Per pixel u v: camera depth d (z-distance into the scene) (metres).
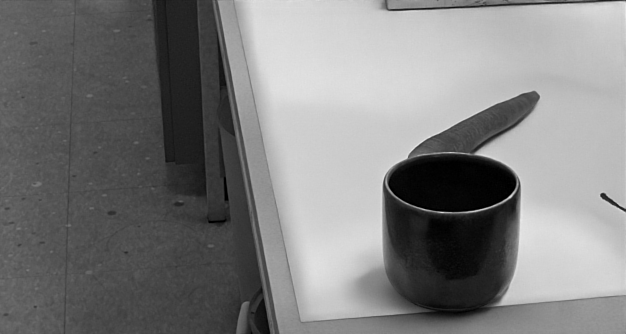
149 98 3.451
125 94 3.472
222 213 2.950
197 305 2.706
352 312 1.042
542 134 1.269
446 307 1.031
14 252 2.875
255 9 1.518
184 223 2.959
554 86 1.349
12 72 3.592
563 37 1.443
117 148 3.240
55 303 2.719
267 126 1.291
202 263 2.829
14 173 3.151
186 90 2.906
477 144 1.234
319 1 1.533
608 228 1.133
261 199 1.183
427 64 1.395
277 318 1.039
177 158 2.961
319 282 1.077
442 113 1.306
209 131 2.867
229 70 1.409
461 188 1.080
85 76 3.563
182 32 2.857
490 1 1.510
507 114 1.264
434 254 1.012
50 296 2.739
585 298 1.051
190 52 2.875
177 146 2.951
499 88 1.348
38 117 3.378
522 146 1.250
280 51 1.427
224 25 1.485
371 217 1.155
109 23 3.838
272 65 1.400
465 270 1.015
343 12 1.506
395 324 1.029
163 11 2.839
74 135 3.297
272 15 1.503
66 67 3.610
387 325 1.028
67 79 3.550
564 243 1.115
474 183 1.076
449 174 1.077
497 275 1.027
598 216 1.149
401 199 1.069
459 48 1.425
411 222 1.010
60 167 3.170
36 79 3.554
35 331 2.642
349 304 1.051
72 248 2.884
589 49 1.418
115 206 3.022
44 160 3.199
